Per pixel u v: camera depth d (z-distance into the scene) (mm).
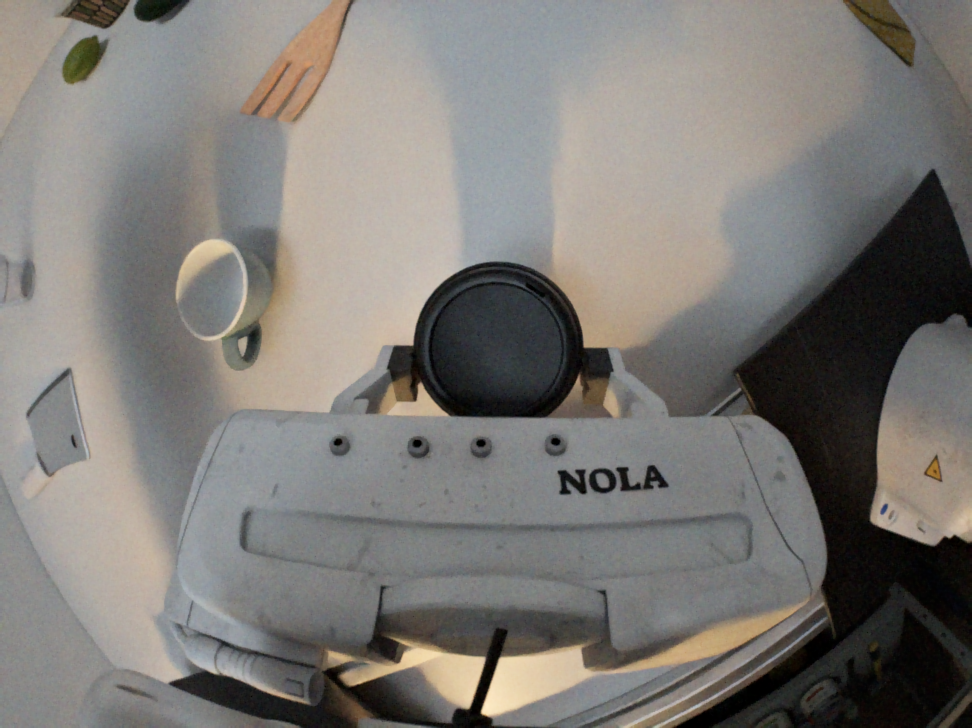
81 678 311
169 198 267
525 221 251
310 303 269
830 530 214
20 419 332
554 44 230
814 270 236
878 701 557
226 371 282
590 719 288
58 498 338
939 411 147
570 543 103
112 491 317
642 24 220
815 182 225
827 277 235
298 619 85
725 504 105
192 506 106
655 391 259
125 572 335
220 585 88
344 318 268
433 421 132
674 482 112
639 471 116
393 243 259
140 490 310
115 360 293
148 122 258
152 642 354
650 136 235
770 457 114
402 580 94
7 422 340
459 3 228
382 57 240
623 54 226
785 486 104
